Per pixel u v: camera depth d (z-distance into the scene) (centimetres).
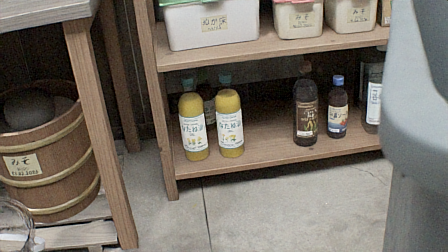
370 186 147.8
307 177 155.2
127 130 172.0
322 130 159.7
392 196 41.0
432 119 17.2
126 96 165.2
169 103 177.0
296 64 174.8
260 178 157.1
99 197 151.3
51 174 131.6
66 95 149.9
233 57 129.0
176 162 151.8
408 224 25.2
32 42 158.5
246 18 132.2
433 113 17.6
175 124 171.8
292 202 145.5
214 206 147.4
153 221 143.8
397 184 35.4
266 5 162.1
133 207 150.1
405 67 21.2
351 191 146.9
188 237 136.6
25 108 128.8
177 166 149.9
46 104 132.0
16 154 125.2
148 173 165.0
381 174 152.3
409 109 18.0
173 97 176.0
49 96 136.3
